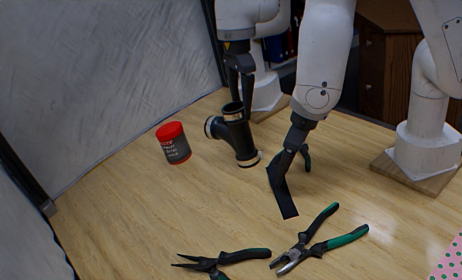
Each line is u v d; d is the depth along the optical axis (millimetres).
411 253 573
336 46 388
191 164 764
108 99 738
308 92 445
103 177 777
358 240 593
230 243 602
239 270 566
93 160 807
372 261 566
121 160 818
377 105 1686
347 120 841
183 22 785
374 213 631
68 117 671
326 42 381
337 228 612
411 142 617
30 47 478
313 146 772
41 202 683
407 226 609
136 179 751
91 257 604
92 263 594
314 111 476
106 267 586
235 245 599
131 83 774
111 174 781
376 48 1439
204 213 654
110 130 798
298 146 553
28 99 544
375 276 548
